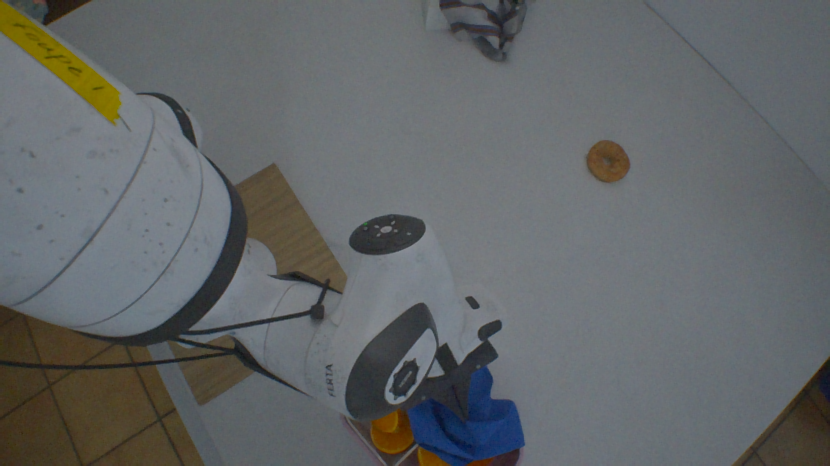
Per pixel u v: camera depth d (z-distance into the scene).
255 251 0.715
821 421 1.498
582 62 0.951
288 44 0.953
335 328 0.353
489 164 0.862
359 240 0.377
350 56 0.943
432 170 0.855
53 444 1.433
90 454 1.428
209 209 0.196
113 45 0.952
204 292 0.202
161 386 1.517
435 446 0.610
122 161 0.158
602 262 0.800
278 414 0.704
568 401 0.719
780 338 0.755
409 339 0.351
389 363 0.337
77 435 1.448
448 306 0.415
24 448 1.421
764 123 0.912
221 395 0.712
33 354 1.536
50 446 1.430
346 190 0.838
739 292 0.784
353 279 0.364
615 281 0.788
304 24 0.972
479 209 0.830
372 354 0.335
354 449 0.689
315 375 0.346
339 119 0.890
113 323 0.177
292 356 0.361
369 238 0.376
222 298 0.338
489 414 0.626
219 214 0.203
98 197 0.150
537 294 0.778
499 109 0.904
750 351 0.747
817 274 0.797
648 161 0.872
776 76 0.838
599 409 0.715
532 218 0.826
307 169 0.852
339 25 0.972
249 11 0.985
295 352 0.360
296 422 0.701
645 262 0.801
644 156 0.875
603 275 0.792
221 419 0.699
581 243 0.811
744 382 0.729
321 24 0.973
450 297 0.415
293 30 0.966
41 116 0.133
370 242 0.370
